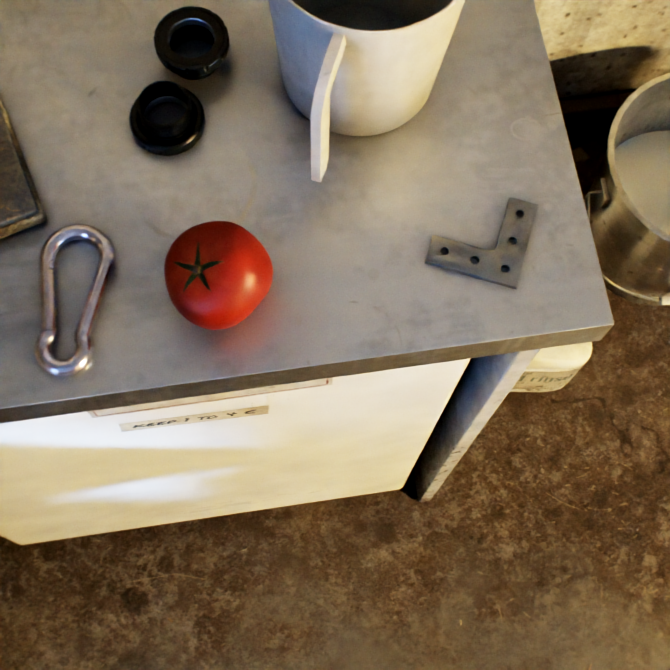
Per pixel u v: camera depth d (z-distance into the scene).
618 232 1.473
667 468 1.548
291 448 1.100
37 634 1.445
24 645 1.440
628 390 1.584
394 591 1.479
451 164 0.693
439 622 1.467
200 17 0.693
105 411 0.851
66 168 0.683
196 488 1.233
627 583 1.492
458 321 0.657
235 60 0.713
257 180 0.684
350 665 1.445
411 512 1.515
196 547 1.490
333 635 1.457
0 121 0.674
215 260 0.605
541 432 1.559
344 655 1.449
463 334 0.655
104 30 0.717
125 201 0.677
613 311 1.625
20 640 1.442
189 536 1.495
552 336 0.664
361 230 0.675
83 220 0.672
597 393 1.581
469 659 1.452
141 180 0.682
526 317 0.660
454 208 0.682
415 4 0.702
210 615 1.461
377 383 0.900
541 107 0.709
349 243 0.672
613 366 1.596
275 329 0.652
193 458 1.073
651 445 1.558
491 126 0.703
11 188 0.659
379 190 0.685
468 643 1.459
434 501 1.521
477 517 1.516
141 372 0.640
